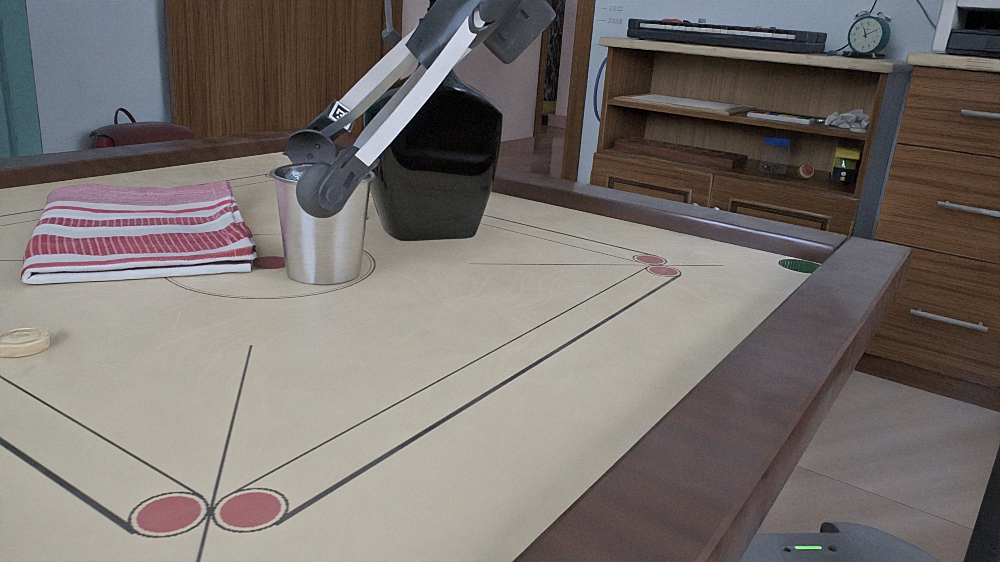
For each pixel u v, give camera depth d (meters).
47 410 0.403
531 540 0.331
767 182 2.162
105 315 0.523
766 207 2.157
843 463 1.495
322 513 0.339
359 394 0.443
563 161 2.884
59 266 0.565
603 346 0.533
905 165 1.707
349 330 0.528
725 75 2.463
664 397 0.467
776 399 0.430
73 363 0.454
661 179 2.318
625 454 0.366
